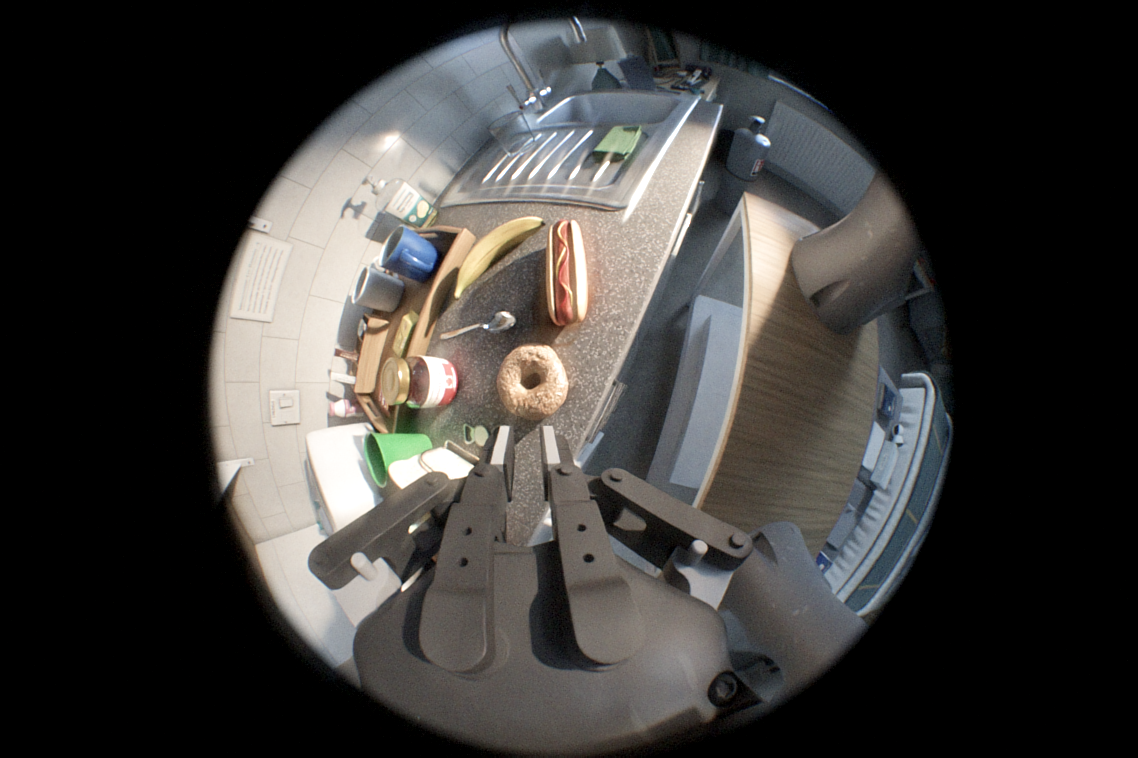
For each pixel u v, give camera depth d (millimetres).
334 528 153
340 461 213
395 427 291
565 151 250
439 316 299
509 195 266
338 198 122
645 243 221
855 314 167
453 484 67
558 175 252
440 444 300
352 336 321
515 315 262
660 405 1069
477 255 242
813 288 226
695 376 871
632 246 225
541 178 260
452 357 290
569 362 245
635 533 70
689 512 57
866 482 361
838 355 237
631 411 1105
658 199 213
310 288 171
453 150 260
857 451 213
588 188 234
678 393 908
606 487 71
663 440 925
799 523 255
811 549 233
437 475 61
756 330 293
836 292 183
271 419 133
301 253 114
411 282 316
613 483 72
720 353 768
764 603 150
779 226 257
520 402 231
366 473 242
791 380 275
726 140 628
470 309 282
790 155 435
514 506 266
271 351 119
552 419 251
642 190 218
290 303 136
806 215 711
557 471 76
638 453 1097
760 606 151
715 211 938
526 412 230
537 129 261
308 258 136
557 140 254
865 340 203
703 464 787
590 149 238
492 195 276
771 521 277
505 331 266
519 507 265
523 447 261
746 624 148
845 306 177
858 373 216
